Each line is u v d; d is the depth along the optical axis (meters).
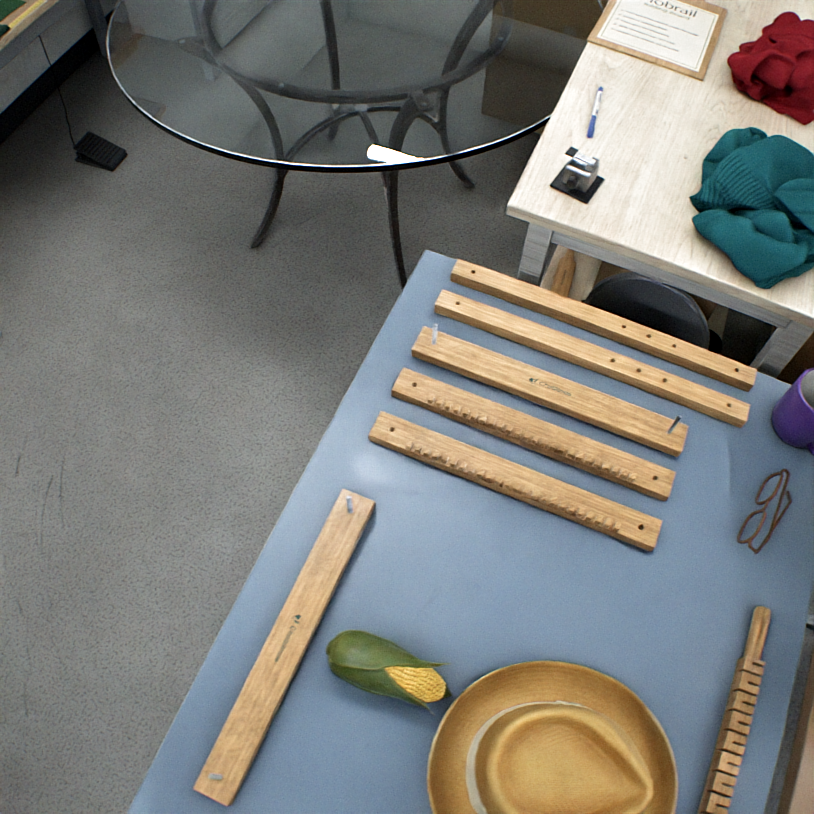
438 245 2.276
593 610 0.892
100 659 1.658
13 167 2.425
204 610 1.726
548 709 0.732
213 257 2.234
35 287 2.170
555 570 0.916
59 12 1.792
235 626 0.871
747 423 1.023
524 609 0.891
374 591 0.897
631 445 1.001
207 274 2.202
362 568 0.911
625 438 1.006
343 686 0.842
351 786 0.788
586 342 1.055
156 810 0.765
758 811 0.777
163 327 2.107
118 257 2.229
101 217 2.309
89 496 1.852
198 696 0.829
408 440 0.967
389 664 0.797
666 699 0.841
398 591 0.898
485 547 0.928
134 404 1.984
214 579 1.763
